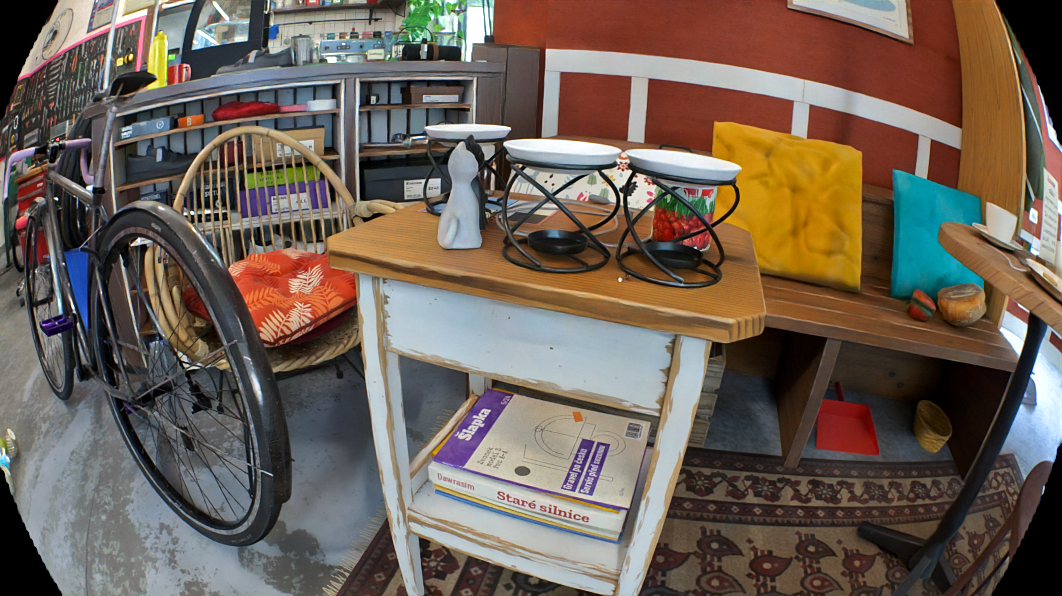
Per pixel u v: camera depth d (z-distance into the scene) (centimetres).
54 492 75.9
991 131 105.1
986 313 113.0
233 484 104.0
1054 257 46.9
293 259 116.2
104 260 78.6
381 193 157.4
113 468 96.1
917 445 121.7
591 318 50.6
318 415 135.2
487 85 156.0
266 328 87.3
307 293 101.2
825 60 150.3
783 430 130.8
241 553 85.1
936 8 118.0
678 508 108.3
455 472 71.7
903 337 97.1
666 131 182.4
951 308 99.2
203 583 74.3
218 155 115.3
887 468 113.6
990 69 93.7
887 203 129.3
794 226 126.0
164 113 135.1
